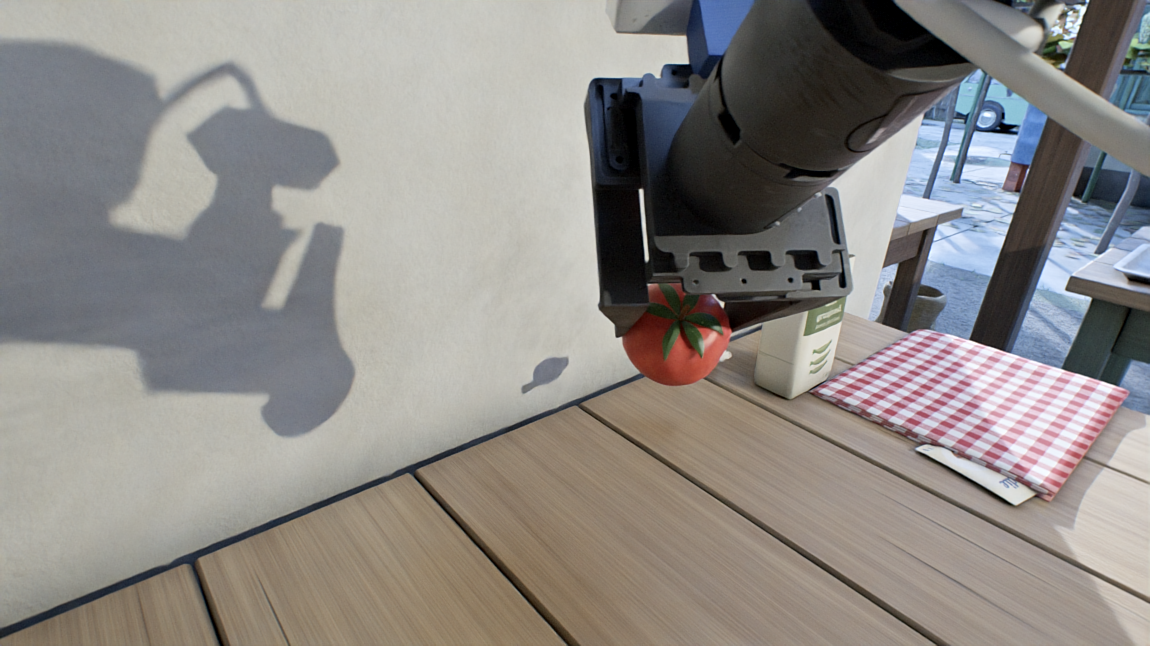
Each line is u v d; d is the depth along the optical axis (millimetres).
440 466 536
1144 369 2592
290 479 481
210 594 403
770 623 402
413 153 454
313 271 436
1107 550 479
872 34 140
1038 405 669
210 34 350
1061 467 565
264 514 477
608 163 261
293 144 399
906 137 980
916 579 443
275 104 384
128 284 366
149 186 356
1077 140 1754
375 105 424
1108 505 529
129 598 397
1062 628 409
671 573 437
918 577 445
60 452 374
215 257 392
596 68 535
